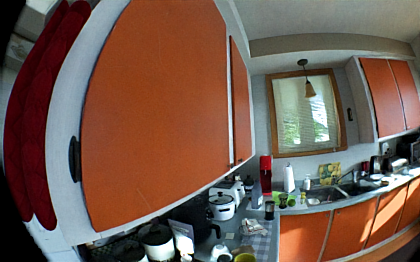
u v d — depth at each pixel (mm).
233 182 1207
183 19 324
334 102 1330
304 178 1269
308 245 643
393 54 705
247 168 1522
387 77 785
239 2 880
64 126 79
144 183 179
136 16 171
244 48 1180
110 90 142
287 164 1375
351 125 1172
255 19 1072
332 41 1045
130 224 136
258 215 794
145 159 193
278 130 1516
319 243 611
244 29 1215
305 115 1507
